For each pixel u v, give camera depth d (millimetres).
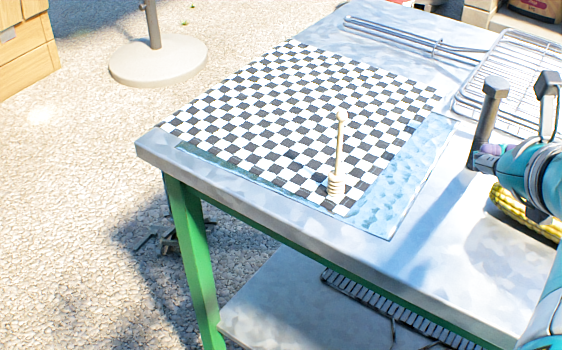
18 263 1413
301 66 792
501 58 764
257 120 679
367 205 557
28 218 1558
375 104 709
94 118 1990
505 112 648
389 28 860
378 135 653
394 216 543
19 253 1443
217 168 605
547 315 182
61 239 1492
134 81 2142
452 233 524
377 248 509
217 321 935
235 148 633
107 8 2885
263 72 778
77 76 2258
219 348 990
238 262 1434
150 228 1449
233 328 932
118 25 2684
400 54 828
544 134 406
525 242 511
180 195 695
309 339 914
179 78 2177
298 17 2716
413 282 476
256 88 742
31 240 1485
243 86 746
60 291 1342
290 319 947
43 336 1228
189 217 726
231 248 1474
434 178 591
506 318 440
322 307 968
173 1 2927
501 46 855
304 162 612
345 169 602
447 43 864
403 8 982
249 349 905
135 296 1339
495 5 2527
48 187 1674
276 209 553
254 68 784
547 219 407
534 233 521
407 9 978
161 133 660
